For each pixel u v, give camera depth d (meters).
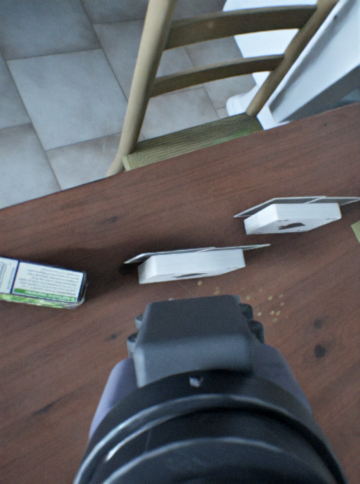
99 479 0.075
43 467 0.289
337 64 0.716
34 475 0.285
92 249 0.349
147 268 0.322
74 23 1.267
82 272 0.271
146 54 0.497
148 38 0.475
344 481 0.086
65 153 1.131
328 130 0.520
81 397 0.312
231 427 0.075
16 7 1.199
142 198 0.383
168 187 0.398
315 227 0.437
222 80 1.457
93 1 1.322
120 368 0.122
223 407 0.083
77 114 1.181
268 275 0.417
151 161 0.731
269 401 0.083
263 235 0.429
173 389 0.085
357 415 0.412
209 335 0.093
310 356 0.409
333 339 0.427
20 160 1.073
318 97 0.808
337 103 1.068
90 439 0.092
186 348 0.091
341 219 0.483
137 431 0.082
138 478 0.072
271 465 0.073
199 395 0.081
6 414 0.289
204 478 0.070
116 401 0.103
